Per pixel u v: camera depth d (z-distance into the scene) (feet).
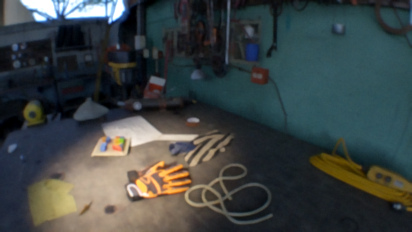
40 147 2.789
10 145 2.512
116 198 1.962
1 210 1.318
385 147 2.288
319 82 3.062
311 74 3.150
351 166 2.293
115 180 2.262
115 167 2.526
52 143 2.976
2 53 8.934
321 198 1.974
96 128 3.724
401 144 2.062
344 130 2.844
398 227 1.281
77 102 12.648
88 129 3.656
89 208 1.750
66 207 1.685
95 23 13.174
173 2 6.057
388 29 1.853
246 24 4.063
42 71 11.221
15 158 2.330
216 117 4.529
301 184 2.254
